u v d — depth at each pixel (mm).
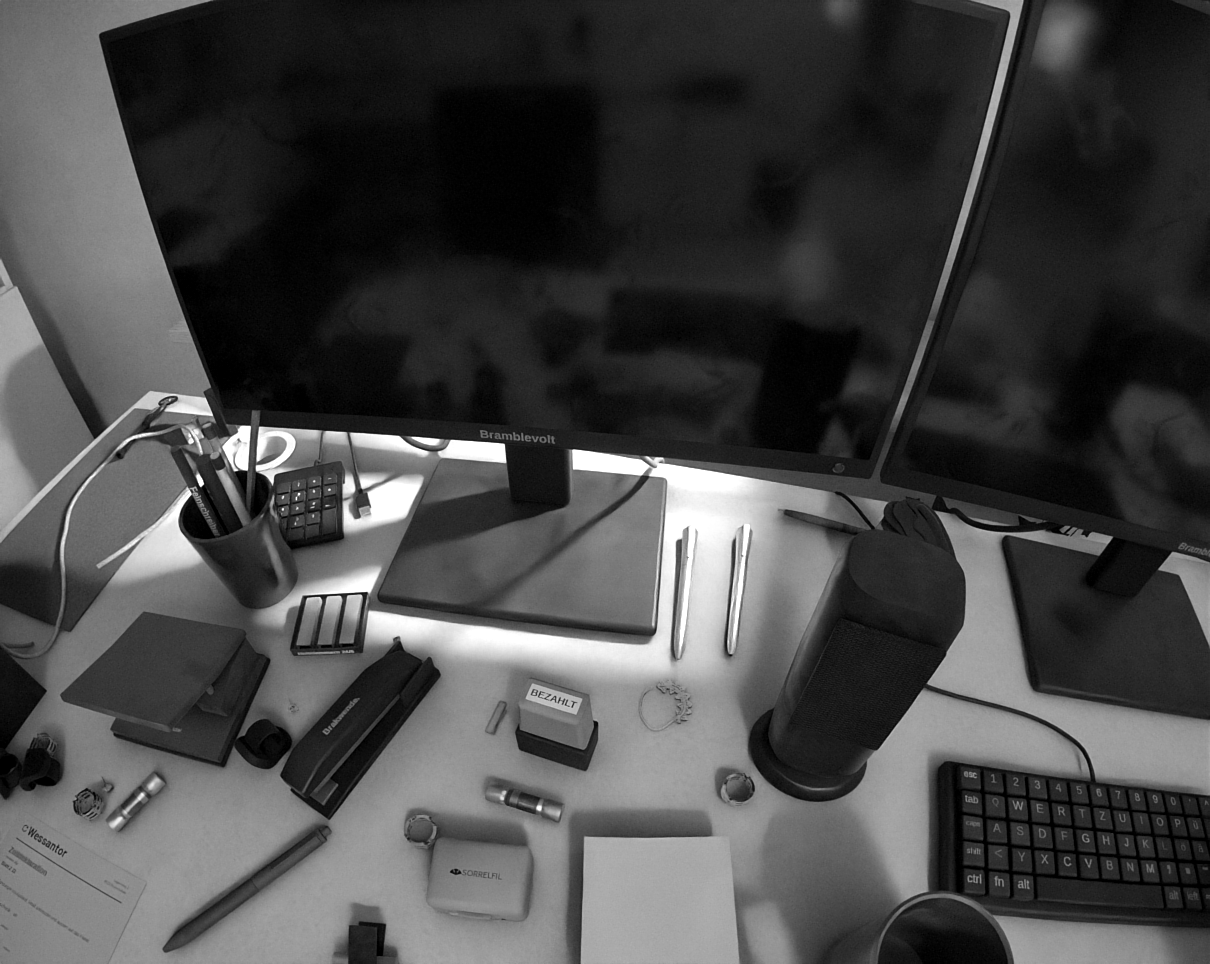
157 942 295
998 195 289
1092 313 311
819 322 369
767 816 387
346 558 548
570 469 560
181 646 405
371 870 351
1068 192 273
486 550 544
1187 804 338
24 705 393
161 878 327
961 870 330
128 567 527
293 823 369
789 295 360
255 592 481
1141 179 251
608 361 409
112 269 1068
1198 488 355
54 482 618
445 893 321
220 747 392
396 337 413
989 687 455
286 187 339
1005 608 516
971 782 372
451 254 366
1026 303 324
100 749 388
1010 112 258
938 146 282
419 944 320
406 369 431
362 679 411
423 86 294
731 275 356
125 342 1211
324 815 372
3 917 281
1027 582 523
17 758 356
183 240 368
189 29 267
